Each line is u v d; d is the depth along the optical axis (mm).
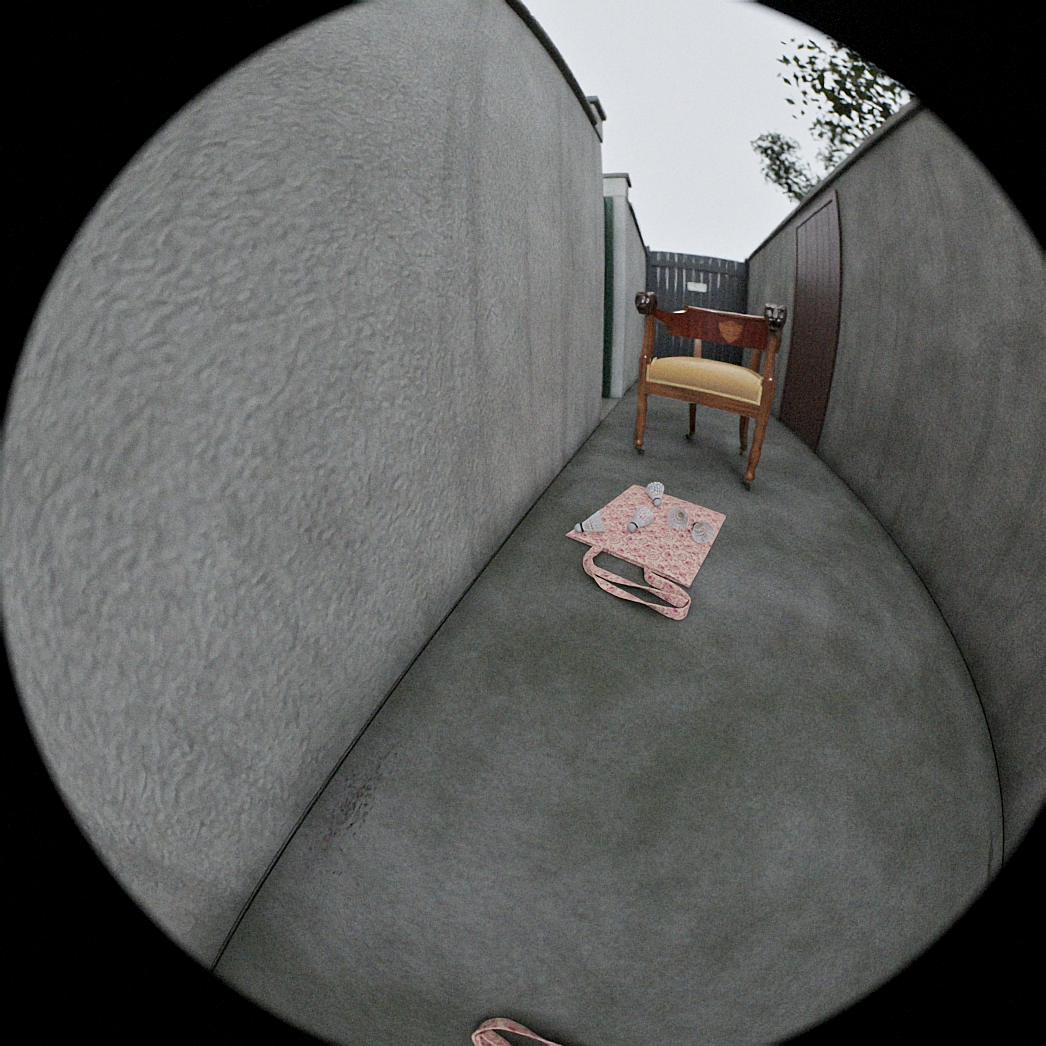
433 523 590
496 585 766
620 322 2332
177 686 147
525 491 1003
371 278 310
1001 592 260
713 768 386
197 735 154
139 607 117
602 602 717
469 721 478
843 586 699
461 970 120
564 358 1117
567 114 543
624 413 2208
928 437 640
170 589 155
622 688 534
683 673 550
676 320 1303
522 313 739
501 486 839
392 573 499
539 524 990
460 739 449
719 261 3181
